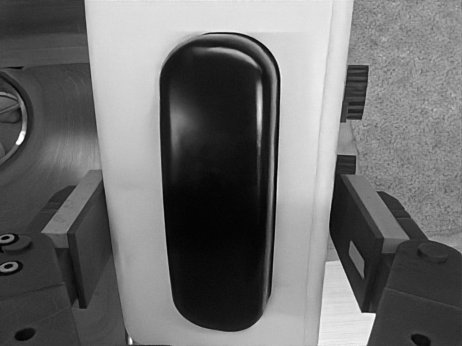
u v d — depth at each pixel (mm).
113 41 94
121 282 121
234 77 83
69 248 93
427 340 59
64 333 58
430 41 298
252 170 88
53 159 484
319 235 102
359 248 103
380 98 294
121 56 95
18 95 504
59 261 88
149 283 118
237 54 82
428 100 294
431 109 293
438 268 81
